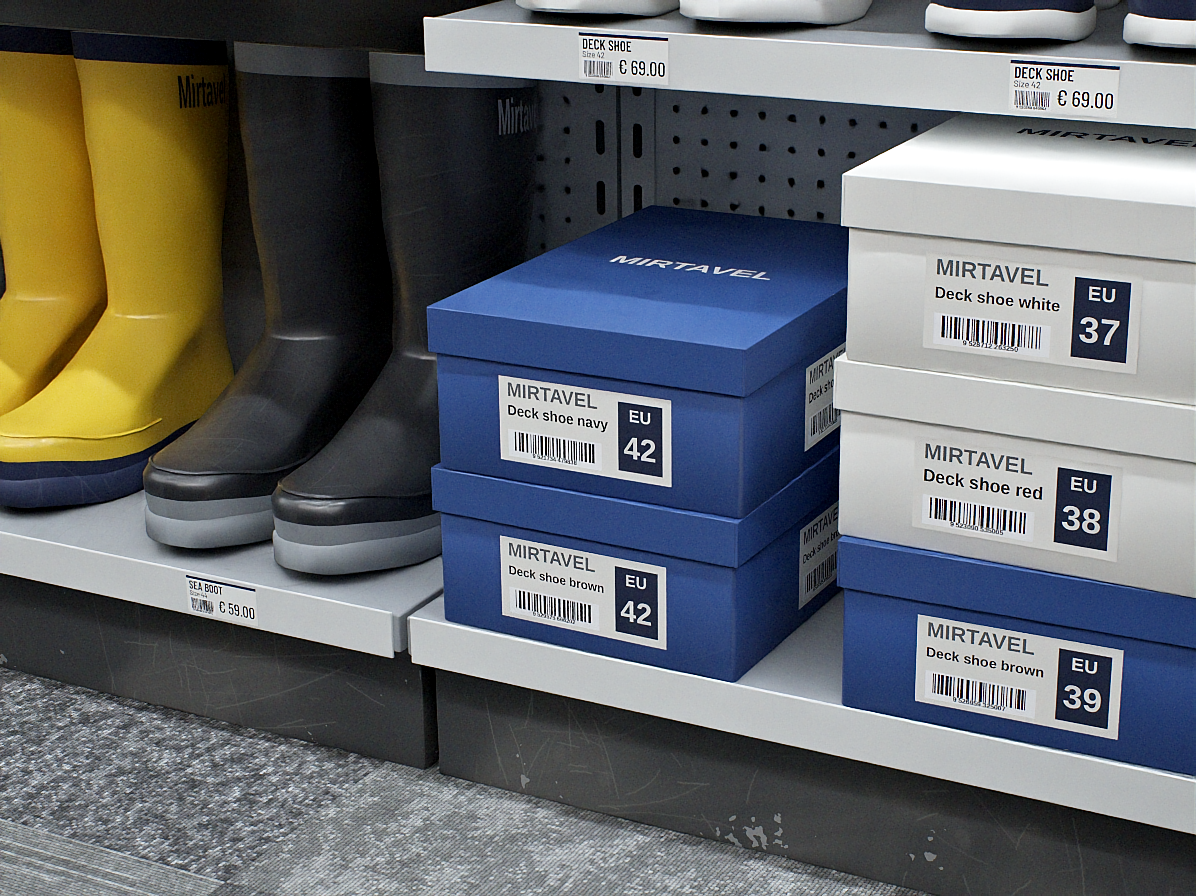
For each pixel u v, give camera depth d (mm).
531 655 1535
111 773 1662
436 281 1707
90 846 1558
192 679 1744
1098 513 1309
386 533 1645
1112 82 1274
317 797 1621
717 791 1536
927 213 1302
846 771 1480
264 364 1780
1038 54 1308
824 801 1496
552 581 1516
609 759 1572
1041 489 1323
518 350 1469
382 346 1850
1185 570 1294
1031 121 1469
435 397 1712
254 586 1639
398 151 1677
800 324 1462
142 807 1611
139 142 1807
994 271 1296
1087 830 1408
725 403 1409
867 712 1421
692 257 1611
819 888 1488
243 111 1743
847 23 1440
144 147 1809
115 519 1779
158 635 1747
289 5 1896
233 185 1983
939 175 1313
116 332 1853
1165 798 1339
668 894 1484
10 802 1622
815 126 1698
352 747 1685
